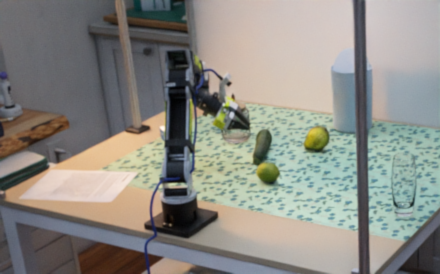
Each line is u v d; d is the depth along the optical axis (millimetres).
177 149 2380
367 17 2904
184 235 2304
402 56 2905
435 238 3374
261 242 2270
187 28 3505
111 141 2956
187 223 2343
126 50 2898
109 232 2429
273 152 2811
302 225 2347
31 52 3500
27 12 3444
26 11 3439
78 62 3728
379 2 2862
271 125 3030
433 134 2896
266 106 3208
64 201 2542
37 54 3529
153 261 3852
